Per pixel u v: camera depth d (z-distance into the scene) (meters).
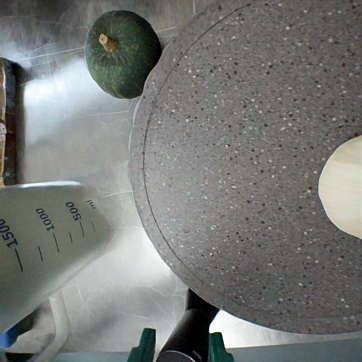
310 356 1.051
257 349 1.135
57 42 0.247
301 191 0.147
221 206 0.166
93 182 0.261
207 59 0.153
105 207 0.261
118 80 0.183
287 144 0.145
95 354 1.537
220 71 0.151
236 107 0.152
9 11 0.263
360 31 0.123
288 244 0.155
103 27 0.174
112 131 0.242
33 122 0.277
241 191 0.159
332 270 0.148
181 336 0.171
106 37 0.164
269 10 0.136
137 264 0.259
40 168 0.285
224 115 0.155
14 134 0.291
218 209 0.167
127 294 0.271
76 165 0.265
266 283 0.164
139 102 0.173
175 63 0.159
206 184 0.167
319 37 0.130
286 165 0.147
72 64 0.245
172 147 0.171
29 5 0.252
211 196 0.167
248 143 0.153
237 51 0.146
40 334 0.341
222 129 0.157
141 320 0.270
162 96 0.167
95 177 0.259
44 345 0.343
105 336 0.295
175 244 0.183
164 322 0.260
